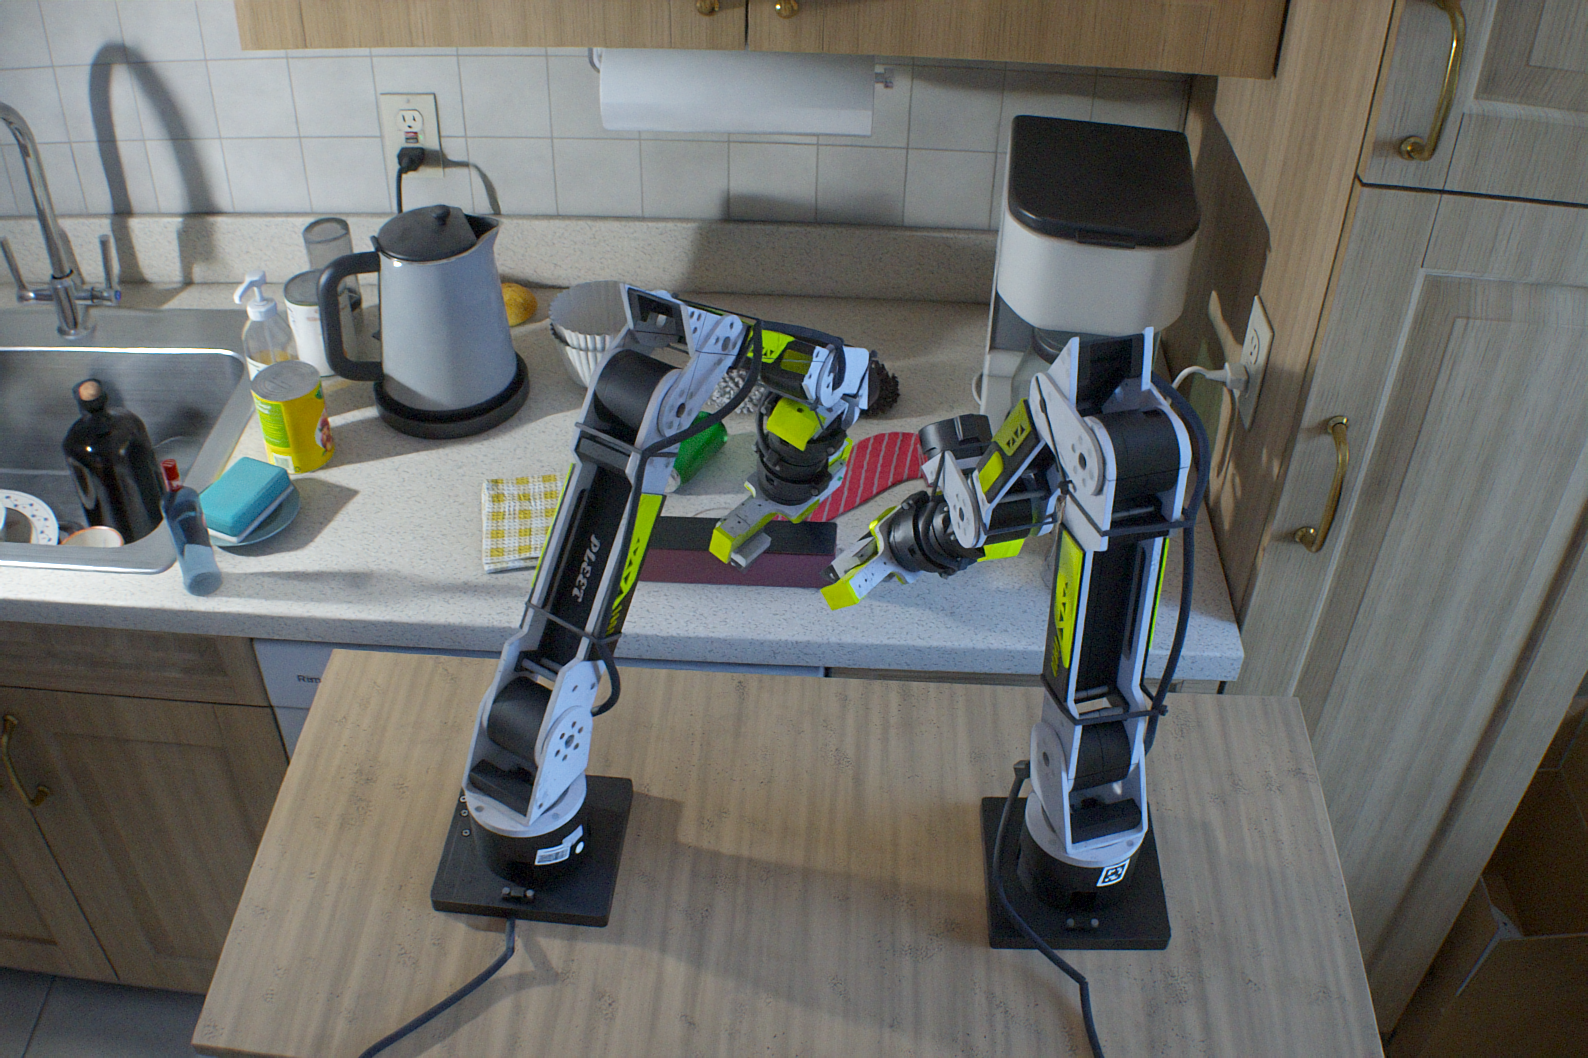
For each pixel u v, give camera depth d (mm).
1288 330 1327
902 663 1442
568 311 1716
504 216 1855
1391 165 1126
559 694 1086
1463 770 1588
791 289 1897
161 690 1580
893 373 1733
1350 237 1170
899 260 1864
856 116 1502
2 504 1745
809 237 1848
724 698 1335
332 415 1692
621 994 1096
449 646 1455
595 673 1122
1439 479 1323
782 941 1137
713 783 1259
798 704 1331
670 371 1070
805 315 1870
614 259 1879
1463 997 1830
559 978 1105
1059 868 1114
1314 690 1509
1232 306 1522
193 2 1678
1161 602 1475
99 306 1878
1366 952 1814
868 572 1293
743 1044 1066
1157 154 1503
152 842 1765
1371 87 1109
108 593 1452
